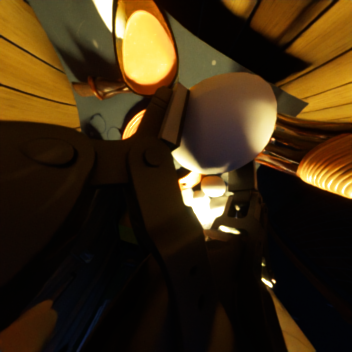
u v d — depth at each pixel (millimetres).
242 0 173
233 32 205
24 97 331
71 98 423
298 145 104
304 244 1456
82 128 260
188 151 57
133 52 109
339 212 1317
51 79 365
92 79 176
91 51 180
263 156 159
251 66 256
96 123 253
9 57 311
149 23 99
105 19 145
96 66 189
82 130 263
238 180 78
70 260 674
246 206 70
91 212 779
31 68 334
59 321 1014
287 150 115
